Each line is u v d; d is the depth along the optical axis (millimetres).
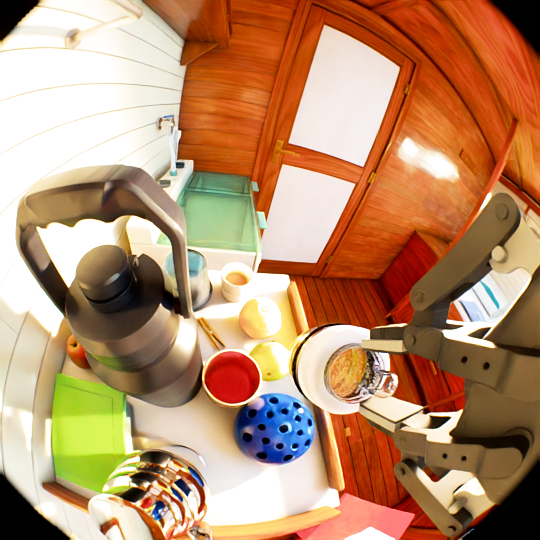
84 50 91
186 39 409
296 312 391
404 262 1680
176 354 145
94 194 59
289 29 505
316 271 1765
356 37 510
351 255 1676
